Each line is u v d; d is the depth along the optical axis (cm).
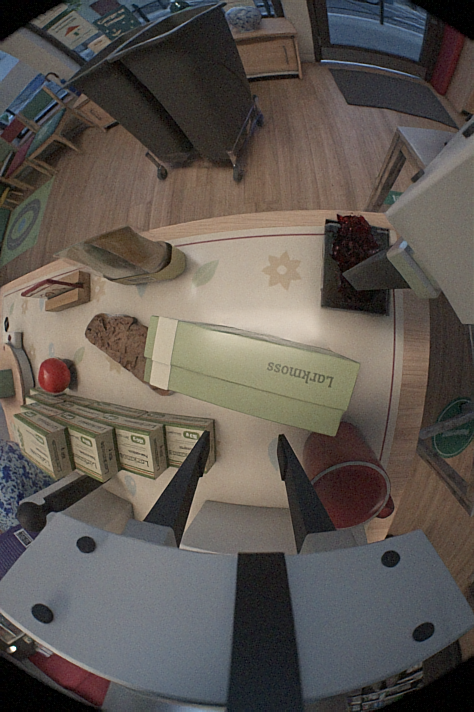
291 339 26.5
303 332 26.1
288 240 26.0
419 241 5.2
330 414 12.2
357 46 51.1
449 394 83.0
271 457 27.7
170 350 14.3
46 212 150.2
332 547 5.9
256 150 100.9
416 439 22.8
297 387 12.5
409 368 23.0
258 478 28.3
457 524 76.7
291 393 12.6
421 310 22.3
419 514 86.0
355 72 74.6
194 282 29.2
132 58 27.9
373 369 24.2
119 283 32.4
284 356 12.6
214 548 20.4
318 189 94.8
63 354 36.8
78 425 23.6
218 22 23.8
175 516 7.8
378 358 24.0
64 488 24.8
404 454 23.3
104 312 33.4
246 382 13.2
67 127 127.7
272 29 44.8
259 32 47.2
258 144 100.3
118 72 34.6
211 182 108.3
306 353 12.3
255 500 28.5
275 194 100.4
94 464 22.0
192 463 11.7
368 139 84.0
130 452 24.7
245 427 28.4
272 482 27.8
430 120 67.3
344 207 92.4
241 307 27.8
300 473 11.0
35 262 153.1
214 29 26.2
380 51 46.9
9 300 44.0
